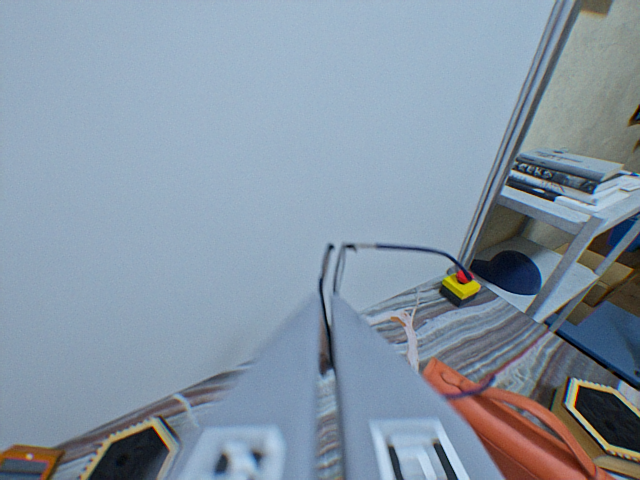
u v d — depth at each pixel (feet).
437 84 1.378
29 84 0.721
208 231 1.192
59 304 1.050
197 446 0.202
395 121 1.372
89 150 0.852
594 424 1.363
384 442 0.202
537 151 2.565
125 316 1.213
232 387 0.270
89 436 1.445
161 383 1.542
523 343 1.974
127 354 1.325
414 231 1.980
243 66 0.933
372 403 0.243
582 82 2.923
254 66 0.949
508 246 4.002
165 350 1.429
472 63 1.417
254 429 0.216
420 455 0.191
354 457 0.193
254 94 0.995
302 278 1.655
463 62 1.385
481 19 1.302
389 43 1.143
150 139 0.914
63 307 1.063
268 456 0.192
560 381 1.738
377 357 0.320
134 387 1.459
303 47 0.992
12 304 0.972
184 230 1.137
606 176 2.119
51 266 0.969
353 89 1.172
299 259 1.557
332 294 0.574
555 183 2.315
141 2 0.741
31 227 0.883
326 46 1.029
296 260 1.549
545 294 2.324
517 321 2.145
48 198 0.865
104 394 1.386
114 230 1.007
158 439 1.277
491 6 1.291
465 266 2.534
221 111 0.973
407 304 2.281
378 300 2.260
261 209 1.263
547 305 3.016
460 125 1.622
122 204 0.975
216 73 0.907
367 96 1.223
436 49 1.268
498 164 1.992
